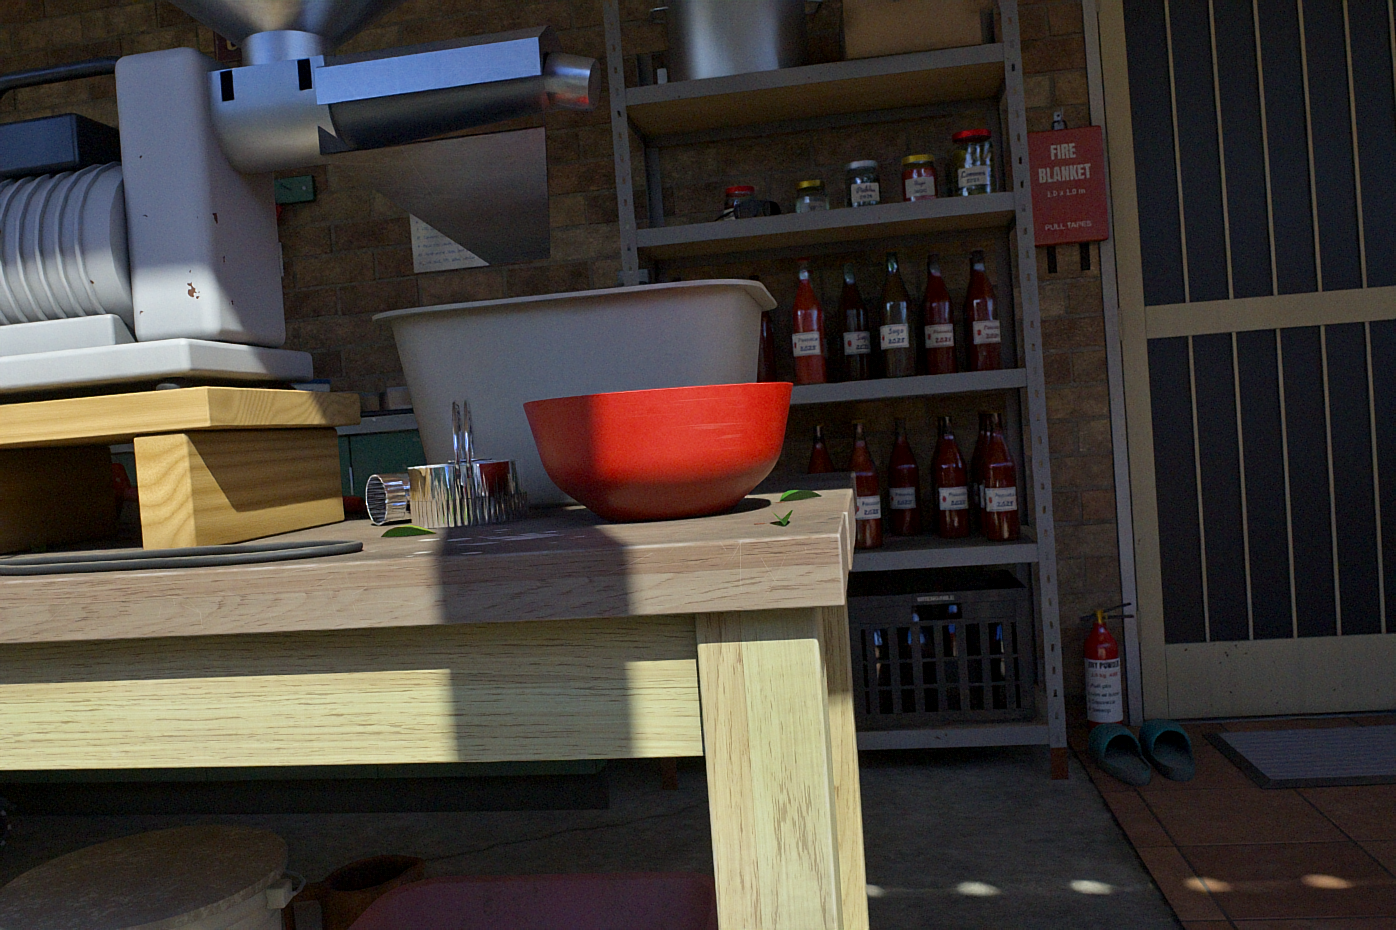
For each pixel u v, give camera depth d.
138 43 3.134
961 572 2.756
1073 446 2.778
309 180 3.043
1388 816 2.060
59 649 0.723
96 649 0.718
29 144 0.905
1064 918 1.766
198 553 0.778
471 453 0.955
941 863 2.025
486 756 0.679
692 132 2.884
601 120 2.931
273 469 0.928
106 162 0.934
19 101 3.203
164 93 0.867
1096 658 2.655
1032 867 1.974
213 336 0.876
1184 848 1.999
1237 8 2.681
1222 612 2.746
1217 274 2.715
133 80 0.871
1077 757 2.566
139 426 0.811
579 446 0.757
